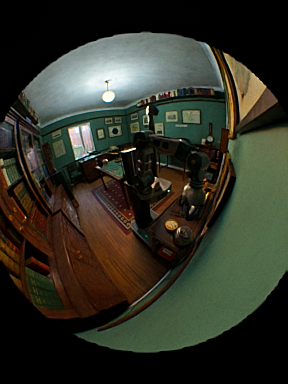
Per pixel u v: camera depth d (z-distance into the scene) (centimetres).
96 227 155.8
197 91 119.2
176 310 5.2
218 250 11.1
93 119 268.5
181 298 8.0
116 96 190.8
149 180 56.8
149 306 15.5
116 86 126.5
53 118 137.1
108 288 51.2
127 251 118.7
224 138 68.2
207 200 79.5
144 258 108.9
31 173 46.1
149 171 54.8
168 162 353.2
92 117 260.5
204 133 201.0
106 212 187.6
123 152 70.6
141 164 48.9
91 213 186.9
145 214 124.9
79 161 284.1
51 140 181.6
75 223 118.3
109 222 165.5
